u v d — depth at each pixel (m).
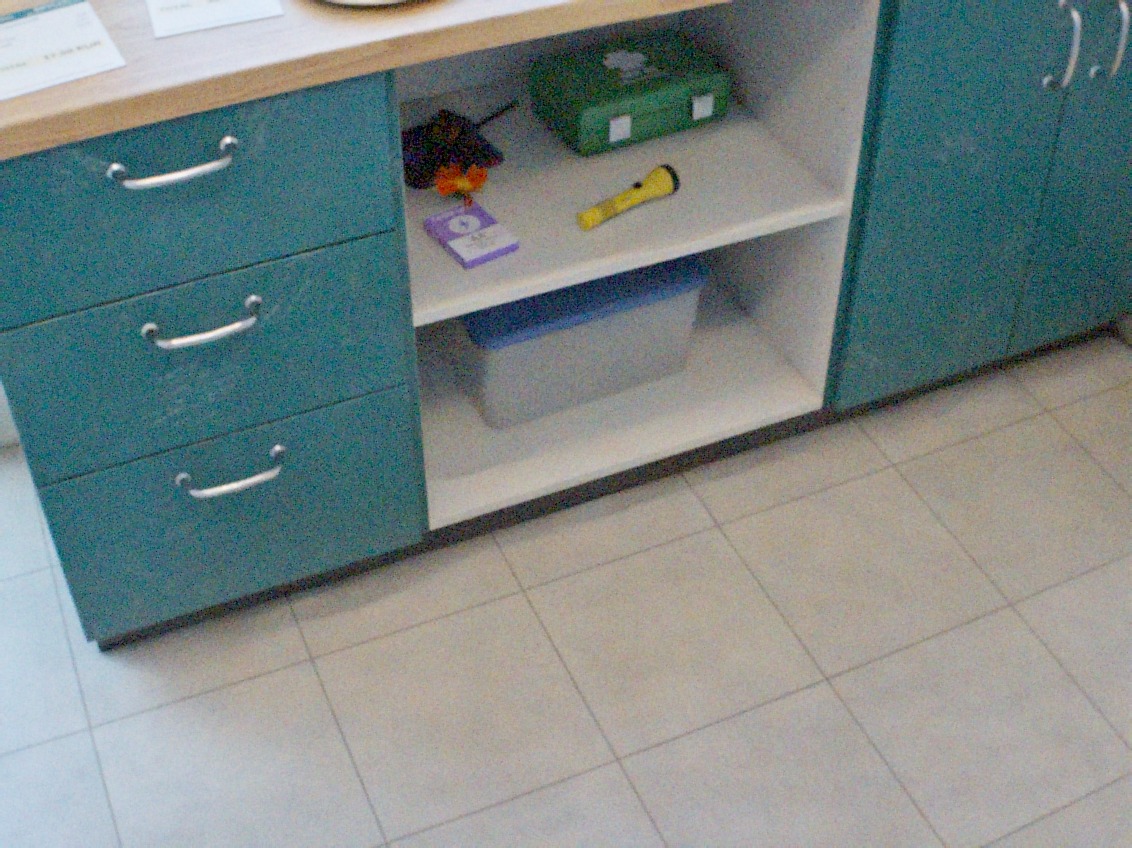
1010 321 2.356
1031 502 2.295
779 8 2.094
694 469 2.352
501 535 2.240
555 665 2.050
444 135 2.124
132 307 1.643
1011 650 2.066
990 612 2.122
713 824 1.852
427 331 2.426
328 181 1.653
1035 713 1.980
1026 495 2.307
